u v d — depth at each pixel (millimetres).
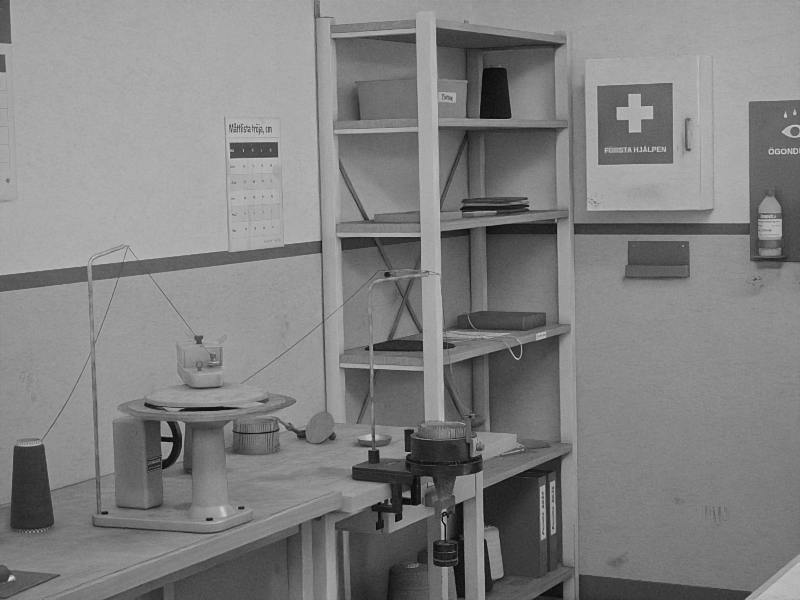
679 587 5309
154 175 3991
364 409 4892
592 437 5417
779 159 5053
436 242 4507
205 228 4181
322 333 4688
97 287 3809
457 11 5396
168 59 4032
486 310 5511
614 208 5165
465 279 5482
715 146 5148
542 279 5452
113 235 3858
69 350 3726
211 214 4203
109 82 3834
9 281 3549
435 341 4525
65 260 3710
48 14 3644
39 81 3622
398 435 4399
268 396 3324
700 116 5030
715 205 5164
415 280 5174
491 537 5234
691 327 5231
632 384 5338
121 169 3879
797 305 5071
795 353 5086
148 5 3958
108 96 3832
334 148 4630
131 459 3327
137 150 3931
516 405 5533
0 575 2306
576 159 5363
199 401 3152
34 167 3613
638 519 5367
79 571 2931
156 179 3998
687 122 5034
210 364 3291
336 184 4643
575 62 5337
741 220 5130
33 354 3621
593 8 5294
